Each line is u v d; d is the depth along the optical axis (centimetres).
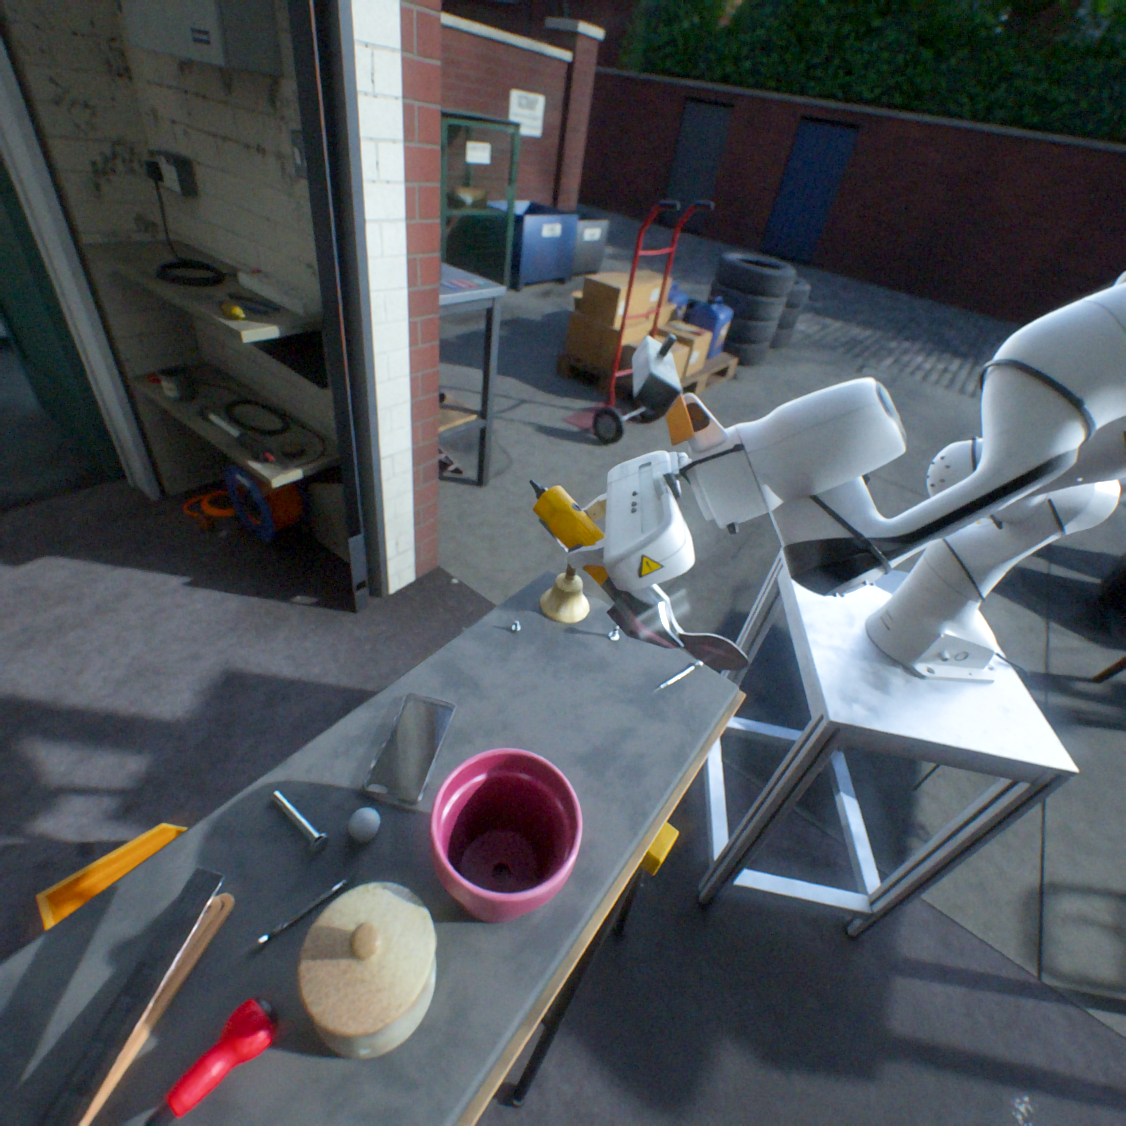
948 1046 116.8
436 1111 45.2
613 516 55.7
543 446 295.4
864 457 48.0
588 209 1058.2
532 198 571.3
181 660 161.3
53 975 48.1
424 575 204.4
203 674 158.8
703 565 234.7
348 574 198.9
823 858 144.1
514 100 499.6
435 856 48.8
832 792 159.6
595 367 360.9
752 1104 105.1
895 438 47.4
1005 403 50.4
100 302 176.9
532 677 80.8
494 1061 48.3
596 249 598.3
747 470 49.8
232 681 158.5
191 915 48.0
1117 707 205.0
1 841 119.9
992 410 51.9
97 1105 42.1
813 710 93.3
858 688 92.9
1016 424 49.4
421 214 135.8
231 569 192.3
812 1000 119.5
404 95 119.4
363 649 174.1
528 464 278.4
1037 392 48.5
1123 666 205.2
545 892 47.8
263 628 174.7
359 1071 46.3
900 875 115.5
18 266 184.9
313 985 42.8
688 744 75.9
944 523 51.4
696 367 378.4
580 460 289.6
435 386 165.9
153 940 46.1
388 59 113.5
